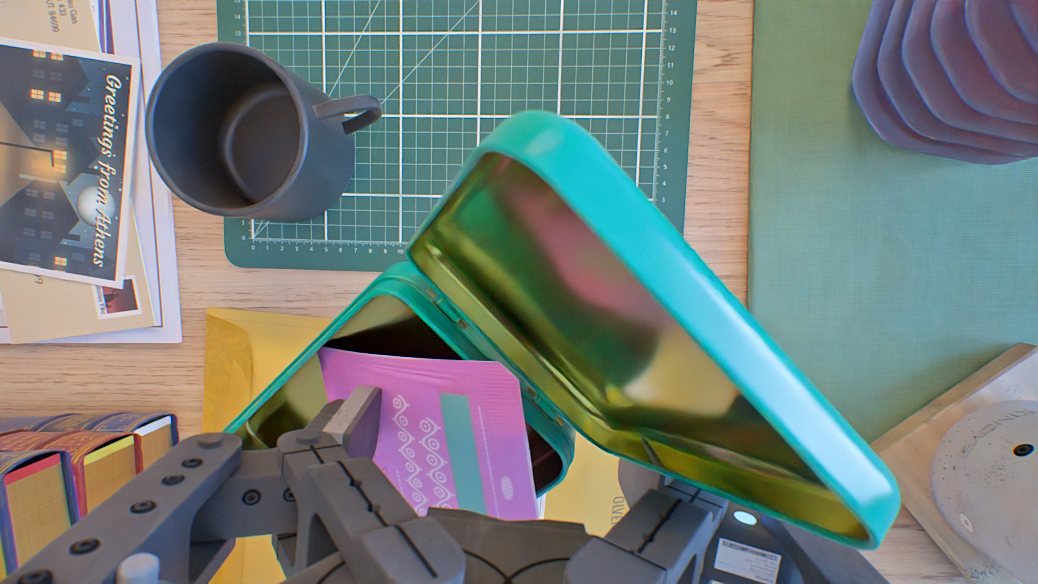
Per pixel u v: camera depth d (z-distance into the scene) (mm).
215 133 352
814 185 337
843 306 343
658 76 340
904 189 334
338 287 374
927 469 331
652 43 339
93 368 396
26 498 284
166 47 370
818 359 347
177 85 306
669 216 347
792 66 332
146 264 381
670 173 345
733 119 341
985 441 302
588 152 69
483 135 353
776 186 339
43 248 381
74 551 83
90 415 384
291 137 357
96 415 383
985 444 301
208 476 107
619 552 87
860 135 333
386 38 353
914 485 332
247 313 381
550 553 98
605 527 359
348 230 367
